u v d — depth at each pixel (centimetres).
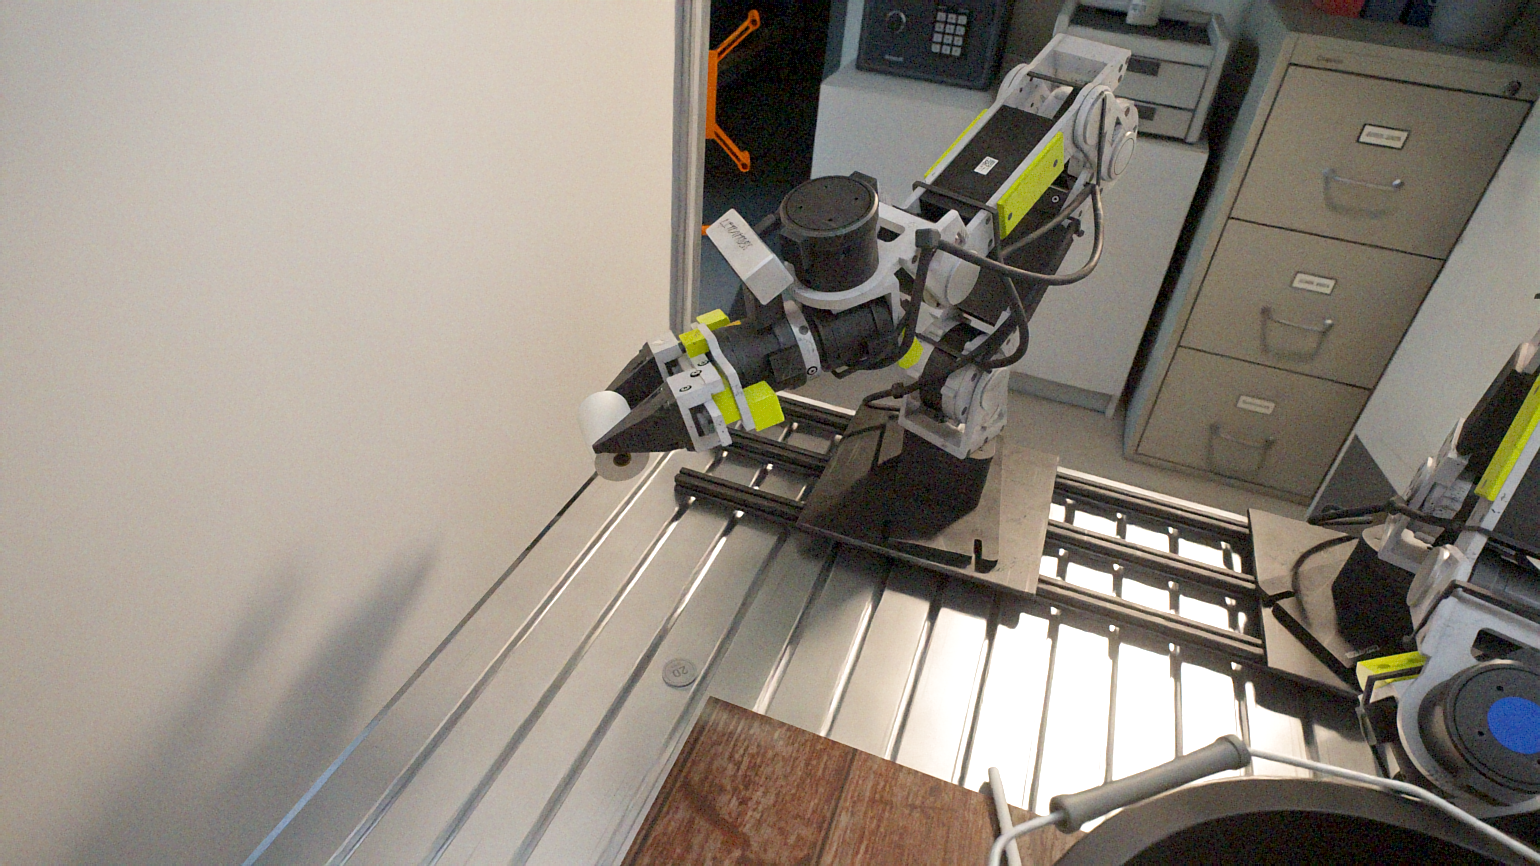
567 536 84.6
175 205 41.0
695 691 72.3
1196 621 79.9
